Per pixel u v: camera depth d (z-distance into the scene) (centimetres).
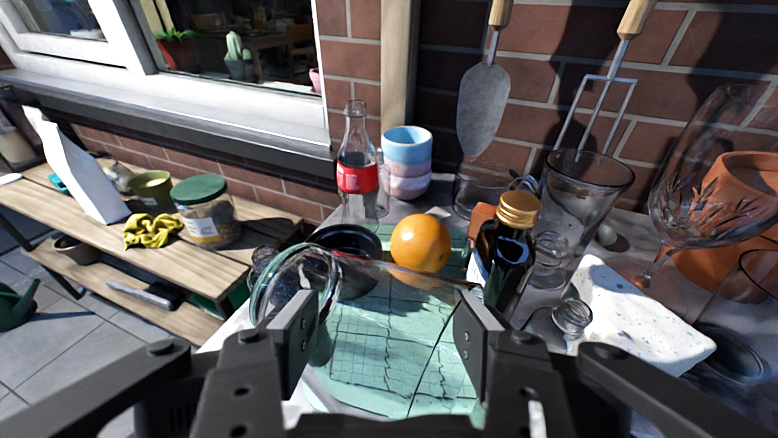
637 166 44.0
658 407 5.5
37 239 162.0
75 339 117.7
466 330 10.3
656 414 5.6
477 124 44.6
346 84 54.8
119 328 122.1
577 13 37.2
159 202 80.0
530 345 7.6
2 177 89.9
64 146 65.7
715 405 5.5
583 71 40.2
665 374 6.4
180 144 85.4
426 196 49.4
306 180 73.3
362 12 46.9
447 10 42.3
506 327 9.7
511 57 42.5
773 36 32.1
